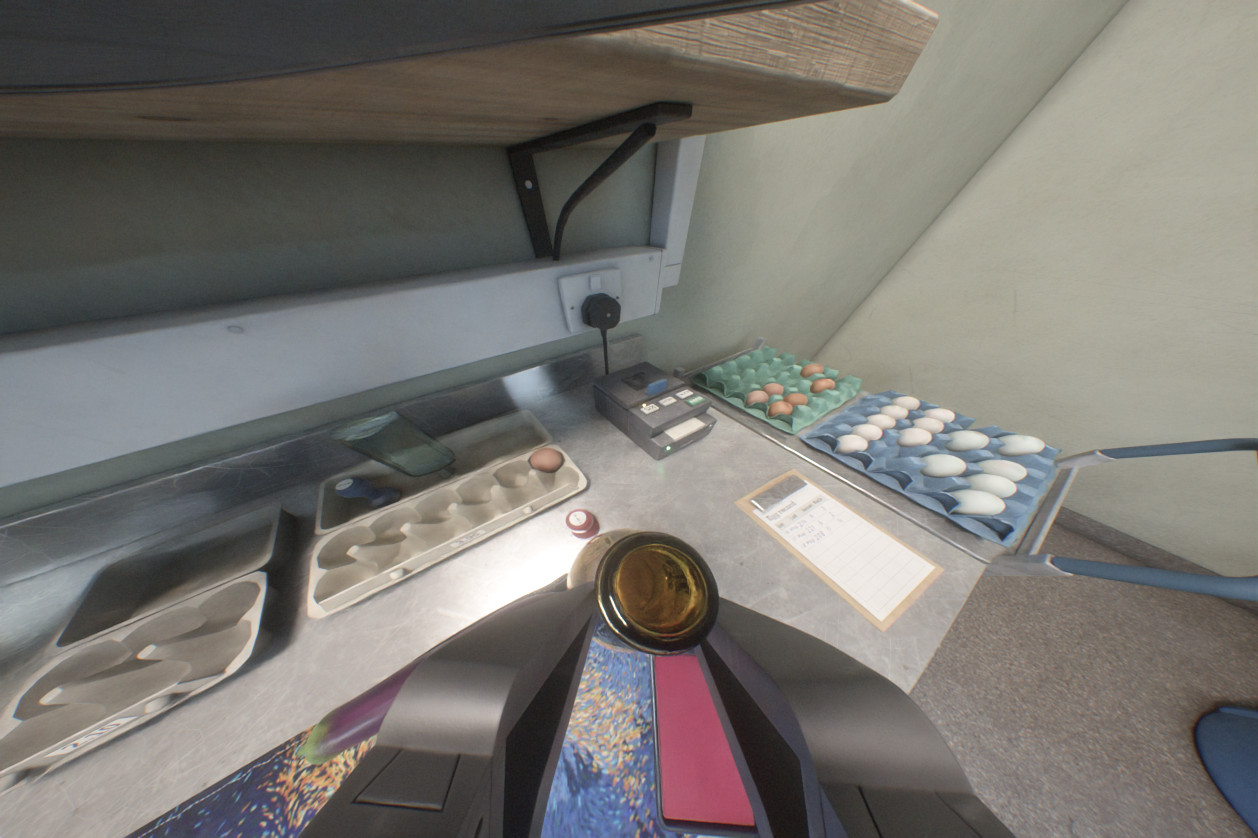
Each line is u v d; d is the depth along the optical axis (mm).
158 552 291
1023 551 355
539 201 284
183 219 190
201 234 198
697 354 734
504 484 353
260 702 217
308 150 195
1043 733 667
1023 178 724
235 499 349
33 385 172
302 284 245
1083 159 654
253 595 270
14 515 260
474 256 297
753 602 258
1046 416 928
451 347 295
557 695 66
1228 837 557
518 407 497
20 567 284
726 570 280
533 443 426
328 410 341
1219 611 837
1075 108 630
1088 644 788
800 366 653
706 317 621
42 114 110
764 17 89
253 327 203
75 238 175
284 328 213
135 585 279
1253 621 816
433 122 146
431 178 236
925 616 246
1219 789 600
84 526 285
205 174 182
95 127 130
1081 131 639
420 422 408
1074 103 628
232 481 330
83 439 202
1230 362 656
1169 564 899
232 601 260
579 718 202
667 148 297
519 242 309
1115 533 953
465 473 385
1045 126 666
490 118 143
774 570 278
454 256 287
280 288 239
